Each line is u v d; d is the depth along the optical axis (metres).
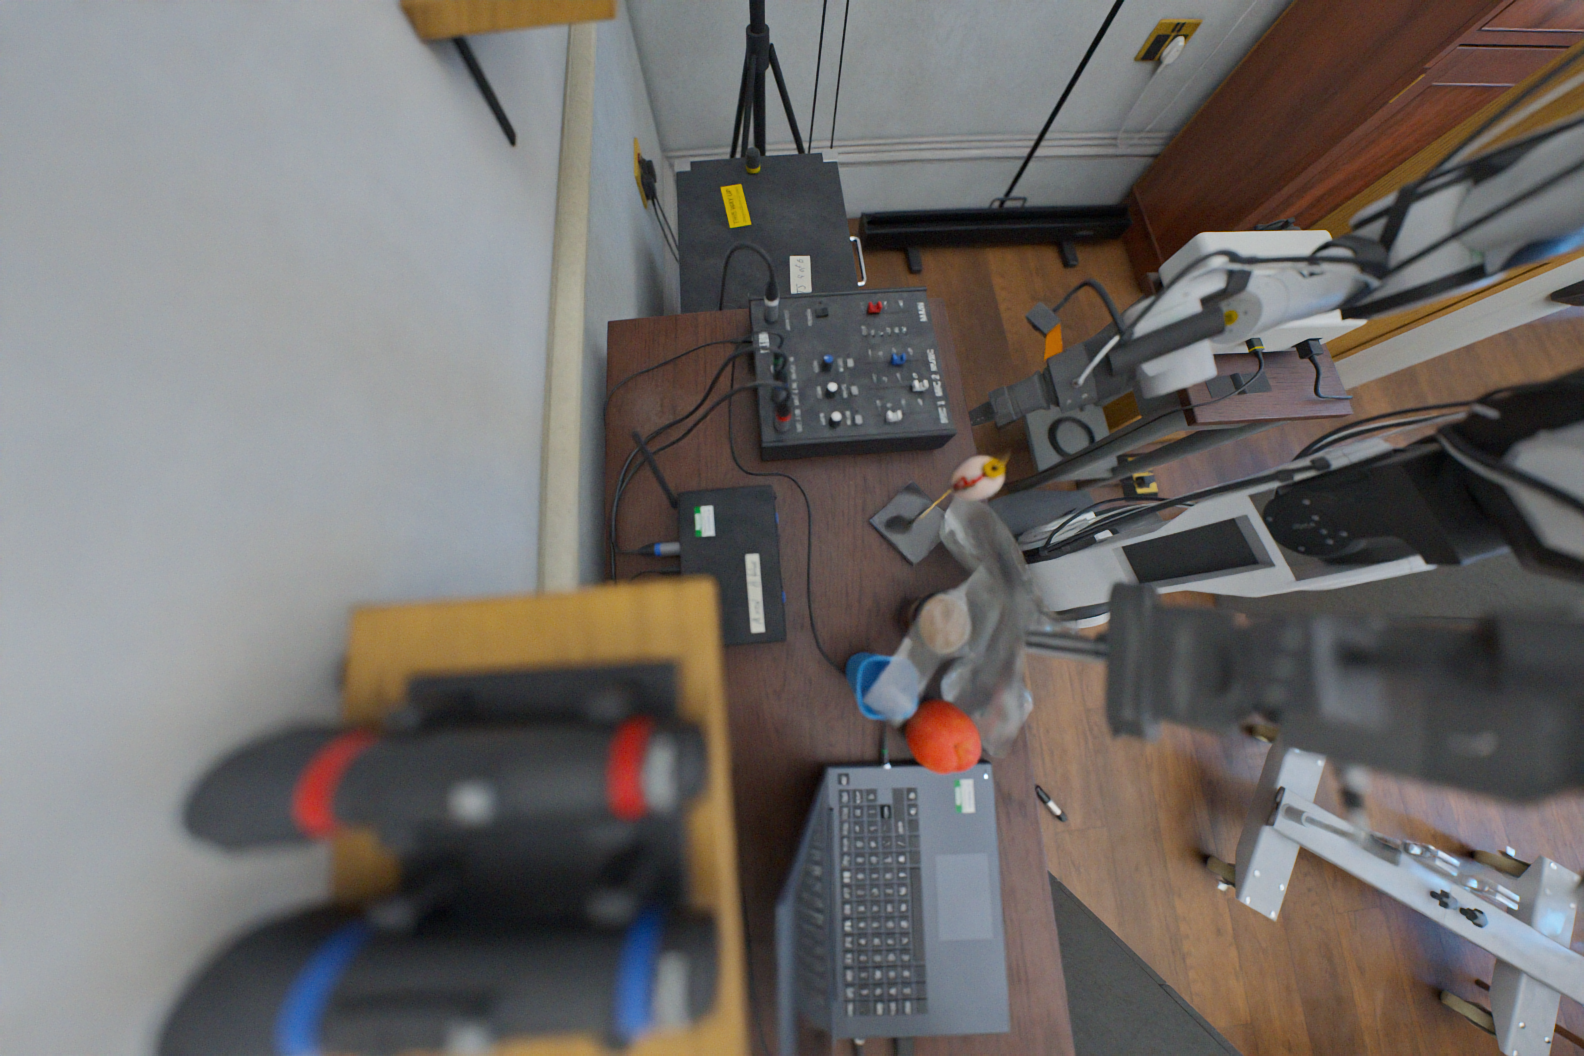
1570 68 0.464
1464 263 0.317
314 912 0.136
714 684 0.178
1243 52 1.048
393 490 0.241
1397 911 1.045
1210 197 1.163
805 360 0.484
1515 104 0.269
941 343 0.544
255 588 0.167
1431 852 0.880
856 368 0.481
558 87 0.508
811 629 0.473
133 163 0.135
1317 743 0.172
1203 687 0.212
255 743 0.132
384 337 0.240
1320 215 1.100
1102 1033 0.511
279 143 0.184
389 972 0.120
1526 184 0.269
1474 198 0.298
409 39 0.265
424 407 0.269
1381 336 0.794
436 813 0.123
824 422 0.468
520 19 0.270
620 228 0.752
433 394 0.277
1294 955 1.030
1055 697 1.170
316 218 0.201
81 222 0.123
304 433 0.191
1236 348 0.659
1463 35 0.696
